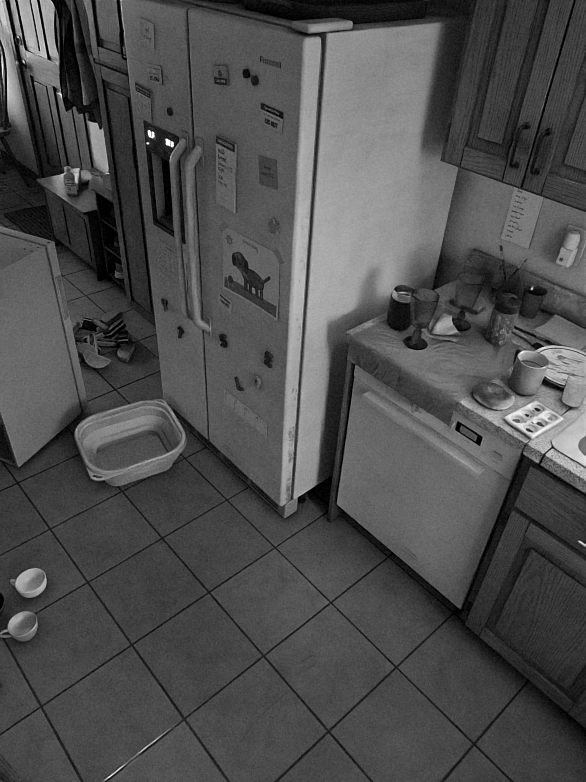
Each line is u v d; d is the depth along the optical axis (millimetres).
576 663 1706
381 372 1813
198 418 2627
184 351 2475
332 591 2218
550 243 1945
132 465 2447
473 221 2125
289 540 2385
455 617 2162
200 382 2474
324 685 1951
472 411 1617
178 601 2156
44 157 4803
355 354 1872
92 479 2403
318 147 1573
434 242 2158
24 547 2299
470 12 1540
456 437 1747
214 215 1930
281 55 1453
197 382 2496
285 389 2015
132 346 3291
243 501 2527
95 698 1884
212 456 2721
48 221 4515
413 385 1733
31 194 4907
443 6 1908
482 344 1861
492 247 2108
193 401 2598
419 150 1846
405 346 1831
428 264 2204
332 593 2212
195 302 2130
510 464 1635
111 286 3838
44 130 4612
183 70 1760
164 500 2510
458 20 1685
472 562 1912
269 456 2277
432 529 1998
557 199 1538
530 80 1475
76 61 3543
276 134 1571
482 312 2012
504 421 1586
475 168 1675
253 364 2105
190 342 2403
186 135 1868
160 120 1951
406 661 2027
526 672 1878
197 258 2114
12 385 2413
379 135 1697
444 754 1810
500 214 2037
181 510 2474
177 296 2334
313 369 2051
